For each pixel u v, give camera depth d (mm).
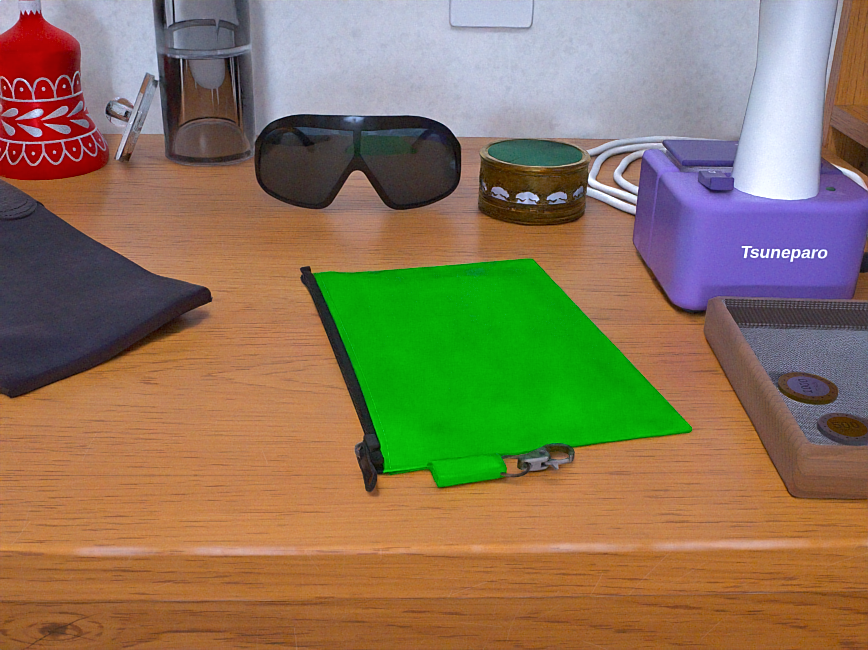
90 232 631
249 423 427
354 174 757
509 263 594
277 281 567
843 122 831
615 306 547
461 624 393
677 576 365
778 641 406
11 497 374
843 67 836
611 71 850
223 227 645
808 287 529
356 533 360
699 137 879
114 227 641
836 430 414
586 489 389
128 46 822
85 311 499
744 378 446
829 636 406
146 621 386
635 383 462
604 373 465
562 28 832
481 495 383
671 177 547
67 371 457
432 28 828
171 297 500
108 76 832
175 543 352
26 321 488
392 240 631
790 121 501
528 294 543
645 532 365
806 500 385
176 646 392
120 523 362
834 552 363
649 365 485
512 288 548
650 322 529
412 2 818
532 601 390
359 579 358
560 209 660
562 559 359
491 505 378
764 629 402
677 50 845
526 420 426
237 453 406
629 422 430
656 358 492
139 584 355
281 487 385
